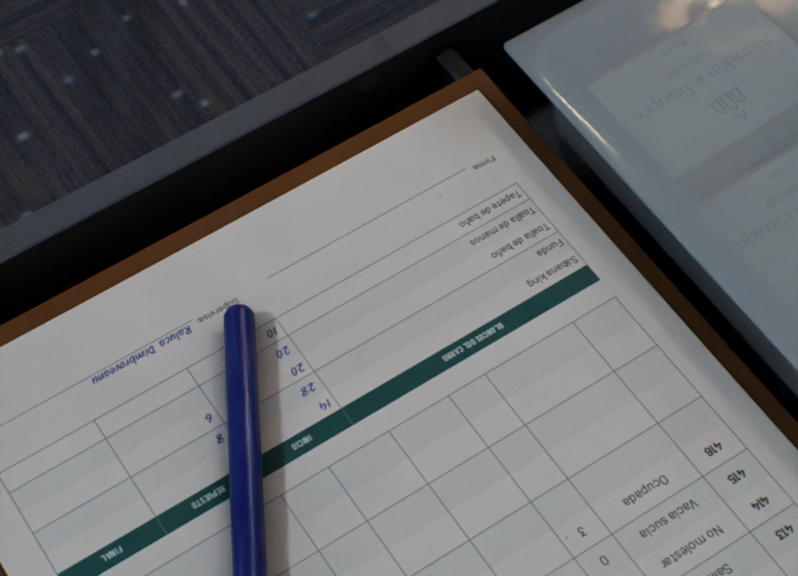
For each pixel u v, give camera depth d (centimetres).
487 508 53.7
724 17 63.1
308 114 62.3
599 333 56.8
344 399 55.9
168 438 55.5
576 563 52.6
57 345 57.5
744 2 63.4
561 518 53.4
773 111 60.8
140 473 54.8
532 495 53.9
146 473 54.8
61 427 55.8
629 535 53.0
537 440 54.9
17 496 54.6
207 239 59.4
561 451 54.6
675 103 61.2
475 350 56.7
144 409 56.0
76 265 61.0
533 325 57.1
